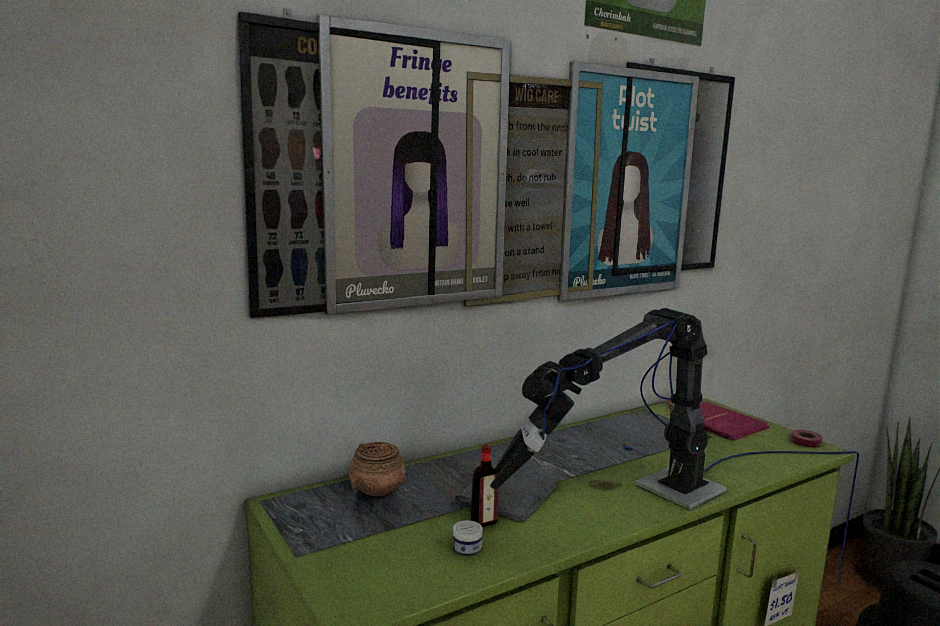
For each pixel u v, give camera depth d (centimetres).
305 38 139.8
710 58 202.8
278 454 156.1
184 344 140.2
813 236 249.3
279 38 137.1
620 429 198.6
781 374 256.9
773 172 229.5
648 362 216.1
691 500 155.3
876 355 291.8
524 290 183.3
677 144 201.8
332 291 153.2
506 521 146.8
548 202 181.4
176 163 132.4
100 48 121.9
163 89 128.5
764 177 227.5
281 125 140.8
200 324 141.0
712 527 159.7
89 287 128.9
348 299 156.4
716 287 226.2
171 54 128.0
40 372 127.5
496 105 166.5
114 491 138.9
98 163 125.5
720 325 231.5
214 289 141.0
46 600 136.3
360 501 153.7
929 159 279.4
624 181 193.7
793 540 180.7
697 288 221.2
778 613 179.9
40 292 124.8
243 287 144.1
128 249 131.0
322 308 153.2
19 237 121.3
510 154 172.0
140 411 138.3
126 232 130.2
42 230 123.0
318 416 159.5
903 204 277.9
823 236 252.7
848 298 270.6
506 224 175.7
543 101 173.9
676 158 202.8
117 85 124.5
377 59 148.3
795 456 183.0
